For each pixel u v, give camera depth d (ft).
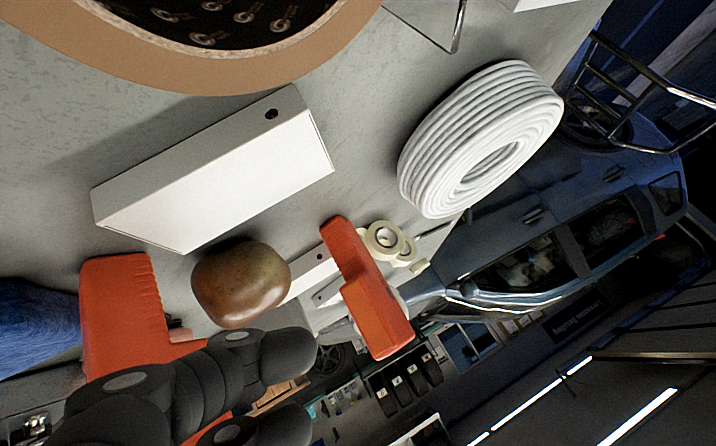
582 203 8.122
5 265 0.594
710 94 24.706
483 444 11.689
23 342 0.626
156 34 0.216
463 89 0.801
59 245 0.618
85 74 0.404
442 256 7.456
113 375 0.271
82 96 0.423
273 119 0.545
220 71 0.257
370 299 0.939
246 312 0.830
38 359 0.705
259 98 0.568
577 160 8.640
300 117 0.549
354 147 0.854
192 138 0.556
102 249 0.687
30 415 0.943
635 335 11.073
